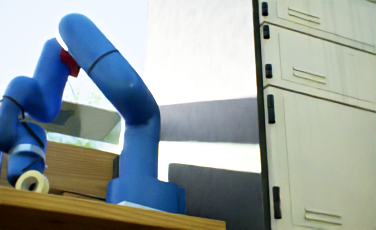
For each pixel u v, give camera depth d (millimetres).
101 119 2234
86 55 1305
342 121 1310
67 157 1663
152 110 1333
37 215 1092
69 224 1135
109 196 1253
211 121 1430
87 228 1155
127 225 1140
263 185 1185
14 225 1140
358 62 1404
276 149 1207
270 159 1202
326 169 1239
